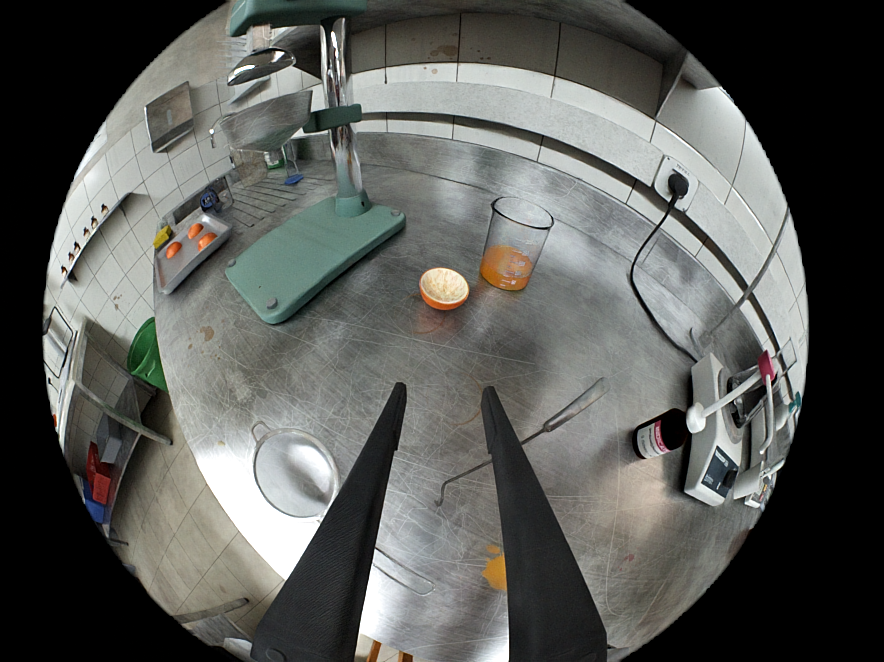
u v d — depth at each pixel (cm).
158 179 49.9
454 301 23.6
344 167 28.3
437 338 24.0
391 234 33.7
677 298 31.1
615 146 22.4
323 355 22.5
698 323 27.5
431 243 33.3
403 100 36.4
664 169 18.1
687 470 13.0
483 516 14.6
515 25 13.8
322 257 28.6
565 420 18.5
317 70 35.3
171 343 21.9
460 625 8.1
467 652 5.5
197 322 24.3
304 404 19.5
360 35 24.5
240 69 7.0
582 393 20.6
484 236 35.1
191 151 59.9
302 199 44.4
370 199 42.3
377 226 32.8
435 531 13.9
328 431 18.3
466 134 40.1
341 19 8.5
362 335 24.0
